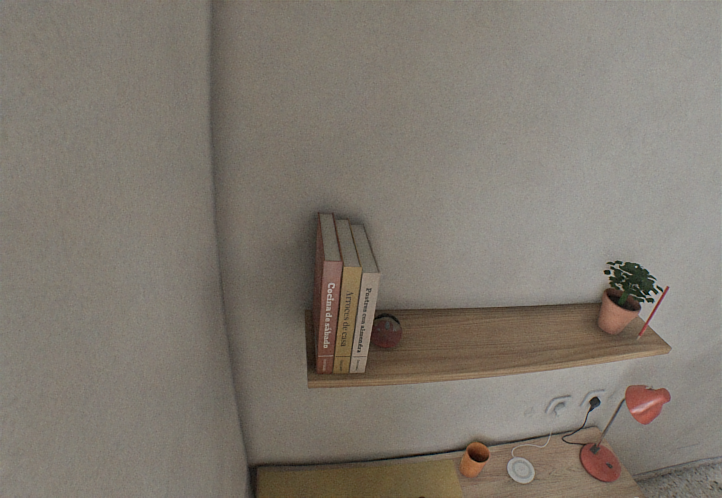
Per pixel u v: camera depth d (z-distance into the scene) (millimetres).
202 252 574
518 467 1159
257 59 556
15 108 151
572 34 597
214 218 660
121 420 269
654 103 687
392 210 730
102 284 248
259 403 958
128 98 273
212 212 640
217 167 635
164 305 391
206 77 526
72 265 208
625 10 583
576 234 831
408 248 779
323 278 562
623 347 805
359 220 730
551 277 886
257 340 845
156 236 364
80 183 213
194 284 525
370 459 1183
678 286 1004
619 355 781
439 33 574
